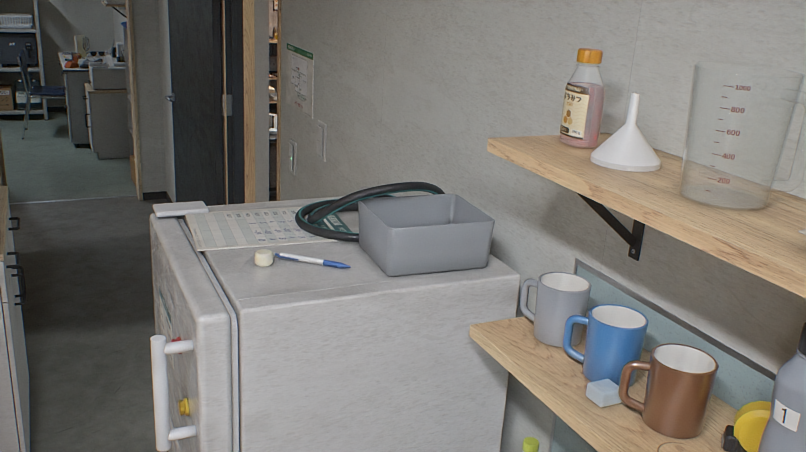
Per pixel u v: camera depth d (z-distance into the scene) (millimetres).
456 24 1620
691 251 1077
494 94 1509
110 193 5921
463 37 1598
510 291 1359
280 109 2867
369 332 1263
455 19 1622
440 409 1380
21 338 2960
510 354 1136
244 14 3603
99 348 3653
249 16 3616
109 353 3614
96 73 6631
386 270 1306
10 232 2906
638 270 1179
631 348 1037
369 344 1270
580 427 980
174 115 4446
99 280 4387
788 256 709
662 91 1101
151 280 4429
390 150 1987
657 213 822
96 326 3860
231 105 3715
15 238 4922
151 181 5790
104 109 6723
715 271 1041
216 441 1209
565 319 1147
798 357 785
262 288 1234
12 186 5943
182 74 4171
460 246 1332
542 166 1005
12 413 2511
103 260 4666
